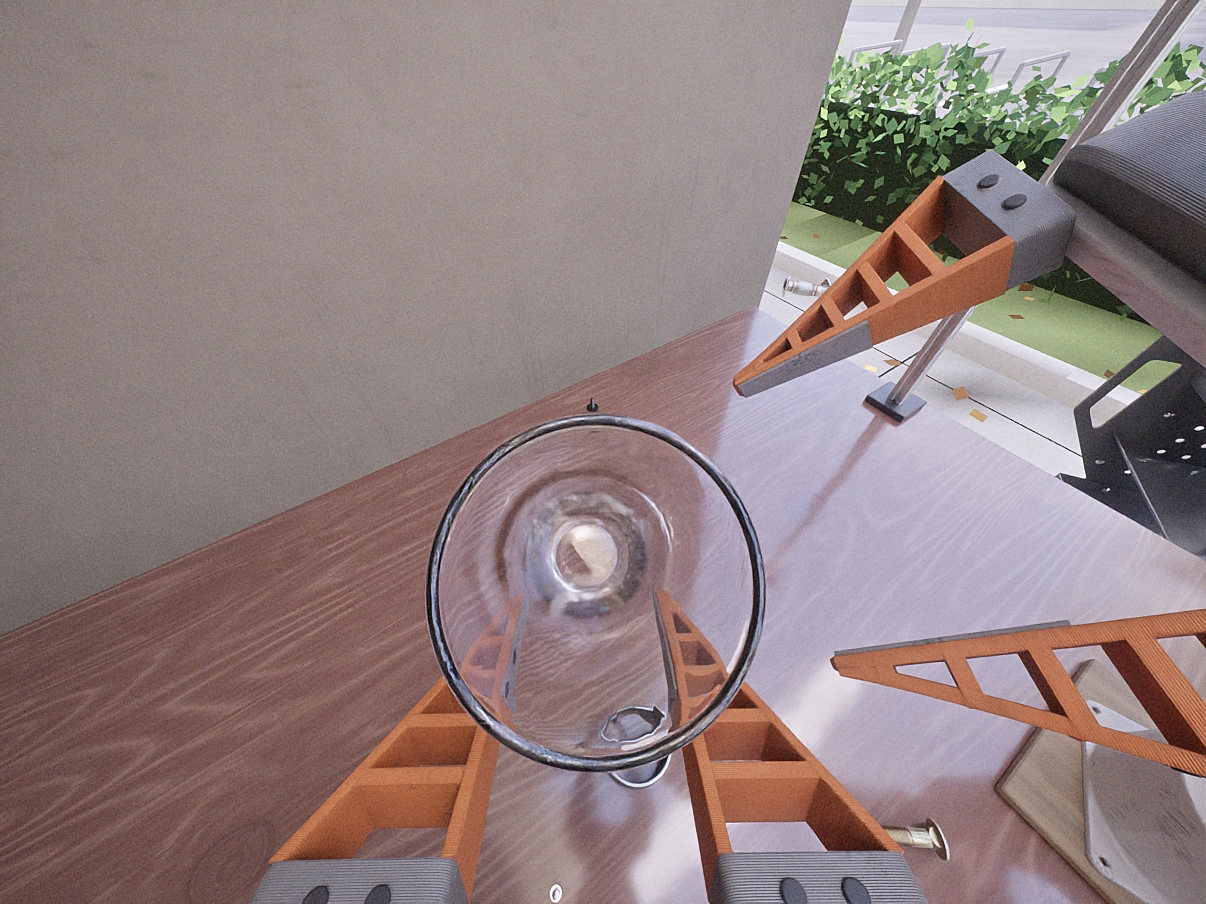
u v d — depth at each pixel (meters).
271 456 0.678
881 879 0.076
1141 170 0.091
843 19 0.757
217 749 0.366
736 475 0.547
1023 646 0.079
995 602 0.431
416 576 0.467
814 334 0.142
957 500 0.513
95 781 0.354
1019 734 0.357
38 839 0.332
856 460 0.558
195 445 0.605
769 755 0.107
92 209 0.417
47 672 0.412
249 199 0.474
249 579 0.470
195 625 0.438
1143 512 1.087
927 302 0.119
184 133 0.418
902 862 0.078
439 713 0.107
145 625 0.440
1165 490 0.955
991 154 0.118
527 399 0.920
